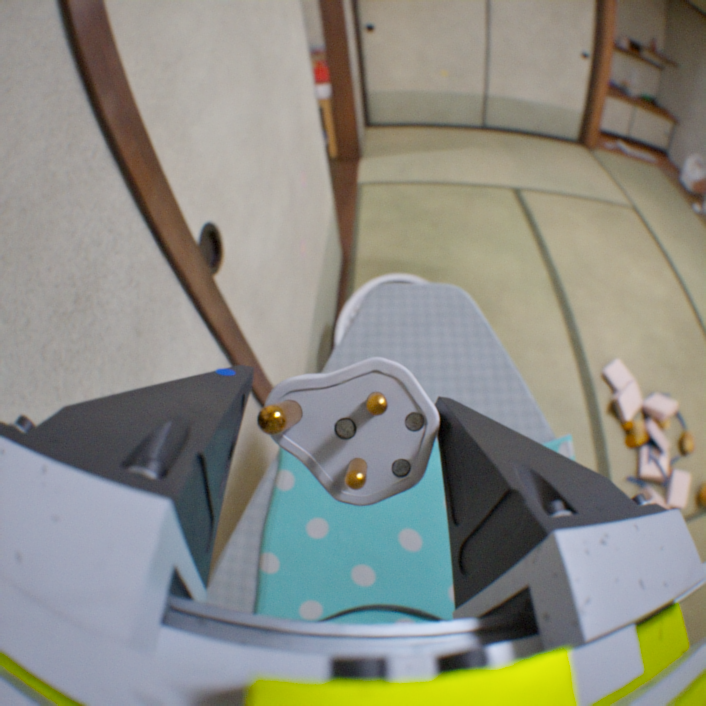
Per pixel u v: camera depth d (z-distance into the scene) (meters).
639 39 1.514
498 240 1.567
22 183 0.117
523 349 1.246
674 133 1.982
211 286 0.353
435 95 2.115
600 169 1.968
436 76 1.980
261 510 0.274
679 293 1.317
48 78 0.103
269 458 0.552
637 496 0.059
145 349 0.258
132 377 0.241
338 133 1.924
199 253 0.327
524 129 2.247
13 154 0.103
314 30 2.591
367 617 0.221
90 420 0.053
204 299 0.340
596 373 1.157
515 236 1.577
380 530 0.258
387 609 0.223
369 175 1.955
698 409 0.995
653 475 0.881
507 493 0.063
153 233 0.258
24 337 0.137
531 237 1.569
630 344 1.202
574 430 1.057
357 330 0.361
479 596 0.060
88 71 0.129
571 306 1.330
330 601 0.230
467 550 0.072
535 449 0.080
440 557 0.241
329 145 2.051
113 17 0.150
